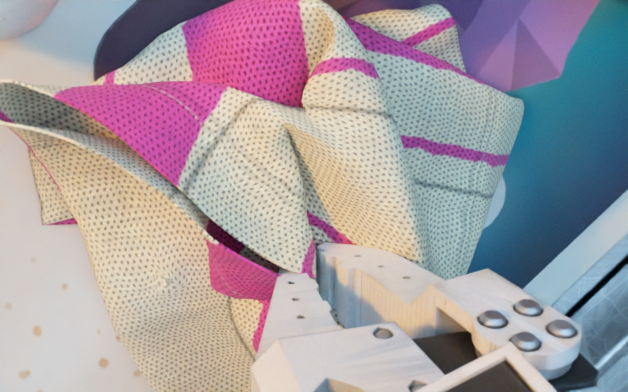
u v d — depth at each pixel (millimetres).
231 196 229
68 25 240
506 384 138
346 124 225
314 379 167
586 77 301
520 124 296
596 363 341
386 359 174
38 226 257
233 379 297
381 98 229
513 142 298
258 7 230
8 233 255
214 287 248
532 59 291
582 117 307
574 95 302
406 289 214
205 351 286
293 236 233
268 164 232
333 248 243
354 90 225
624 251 364
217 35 235
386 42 253
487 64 286
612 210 333
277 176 233
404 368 171
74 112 235
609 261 363
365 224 238
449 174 278
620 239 340
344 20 229
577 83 301
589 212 323
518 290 193
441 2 272
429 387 144
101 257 254
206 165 226
